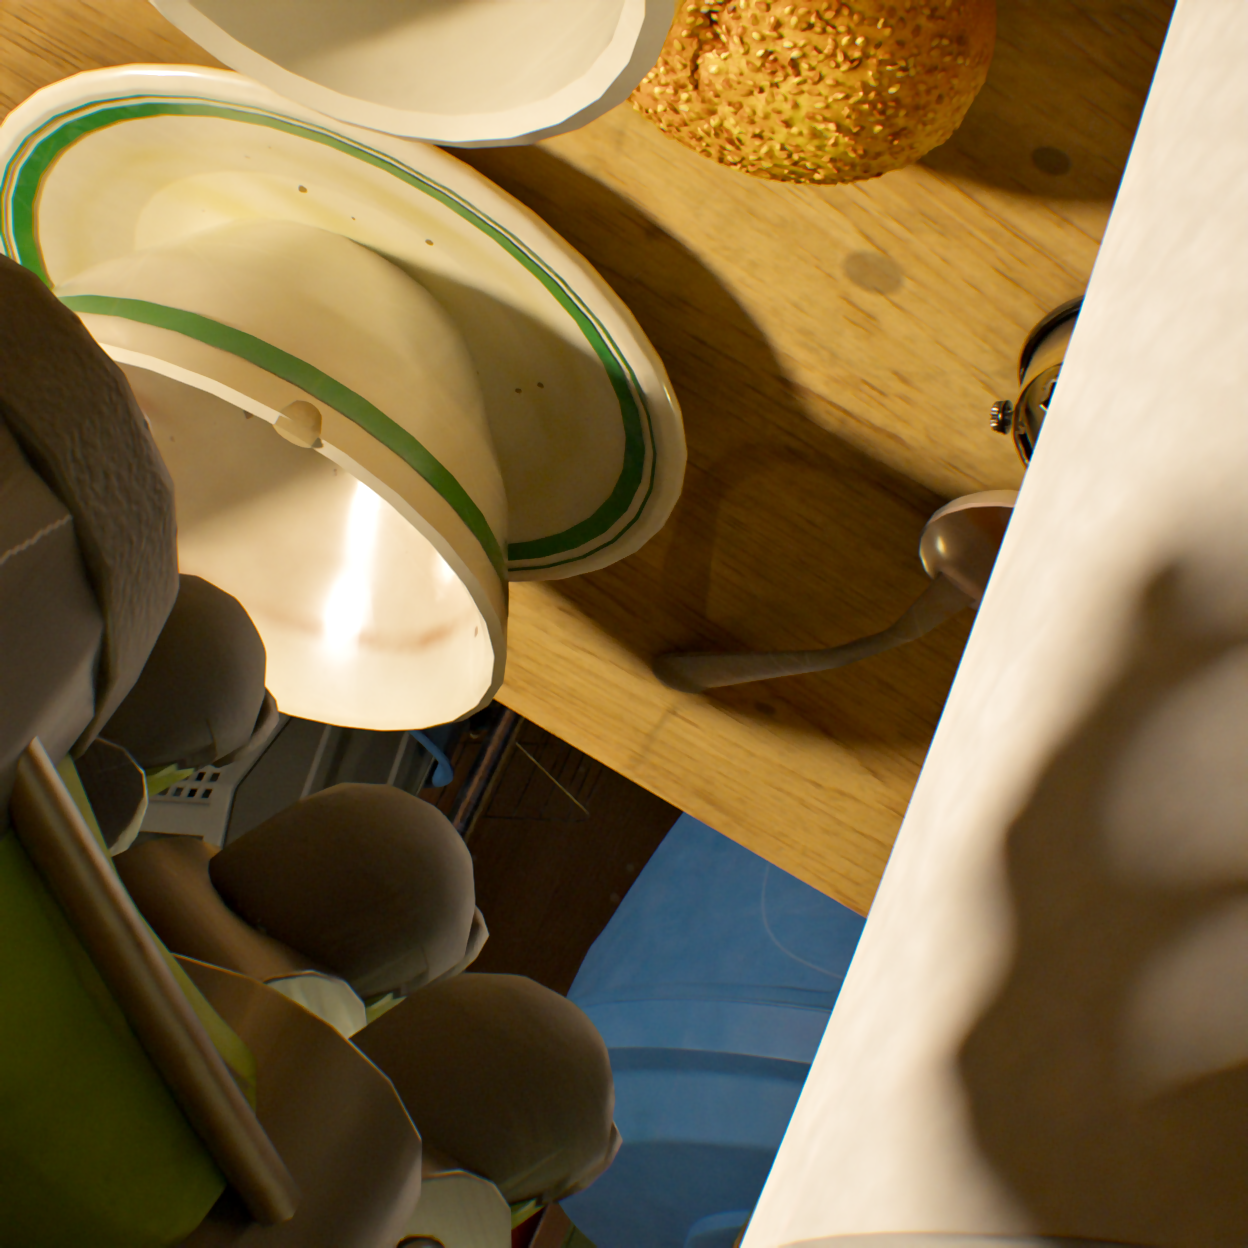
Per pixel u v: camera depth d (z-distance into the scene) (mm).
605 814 2347
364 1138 85
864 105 347
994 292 424
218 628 153
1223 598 169
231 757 159
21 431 69
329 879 140
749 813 658
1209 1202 136
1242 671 163
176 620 151
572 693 637
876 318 445
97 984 75
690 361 483
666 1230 1152
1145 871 157
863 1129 166
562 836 2318
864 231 425
